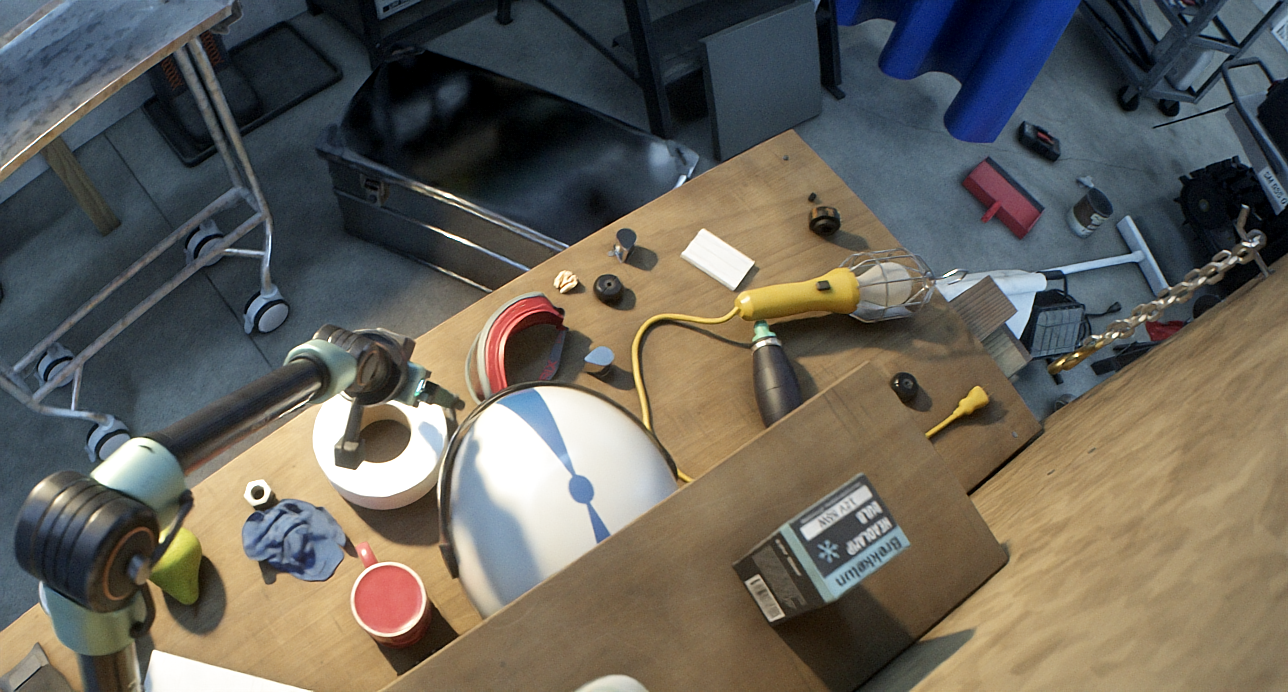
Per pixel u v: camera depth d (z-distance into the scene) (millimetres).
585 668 459
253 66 2088
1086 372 1670
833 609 443
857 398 453
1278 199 1131
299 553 938
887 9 1729
